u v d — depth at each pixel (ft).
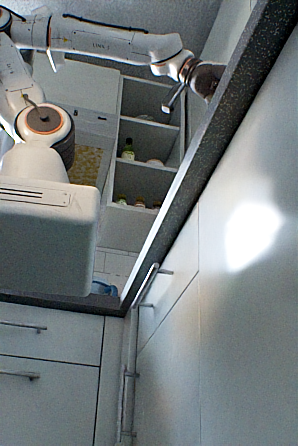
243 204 2.048
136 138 7.084
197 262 2.580
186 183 2.684
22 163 2.842
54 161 2.899
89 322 4.277
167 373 2.834
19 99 3.199
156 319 3.332
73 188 2.639
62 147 3.079
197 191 2.740
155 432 2.898
